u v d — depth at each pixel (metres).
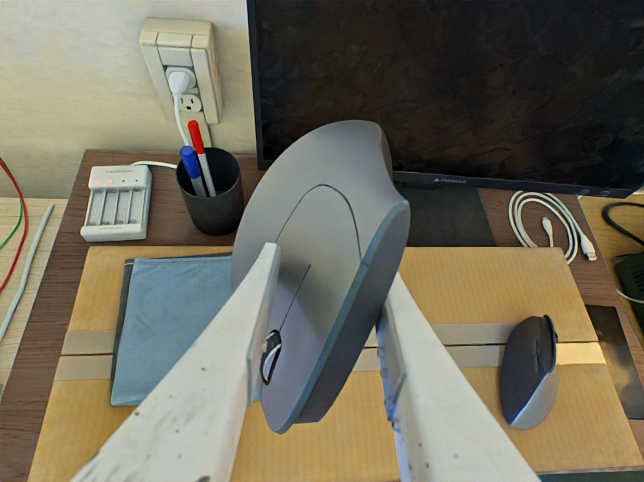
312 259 0.111
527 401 0.366
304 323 0.107
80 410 0.359
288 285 0.118
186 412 0.063
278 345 0.117
